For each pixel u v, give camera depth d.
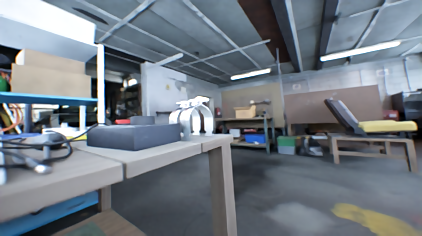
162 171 1.813
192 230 0.830
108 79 6.099
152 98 3.643
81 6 1.807
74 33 1.069
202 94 5.383
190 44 2.783
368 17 2.076
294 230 0.800
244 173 1.642
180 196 1.204
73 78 1.056
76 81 1.068
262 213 0.951
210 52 3.175
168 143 0.317
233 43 2.755
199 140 0.347
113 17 1.990
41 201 0.126
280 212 0.954
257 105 3.052
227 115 3.449
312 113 2.531
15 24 0.841
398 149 2.403
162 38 2.570
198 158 2.347
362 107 2.183
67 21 1.039
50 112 6.079
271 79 5.165
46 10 0.954
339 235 0.756
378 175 1.450
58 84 0.993
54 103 1.132
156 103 3.723
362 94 2.187
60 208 0.949
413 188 1.182
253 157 2.276
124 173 0.188
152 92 3.660
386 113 3.263
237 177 1.540
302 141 2.366
